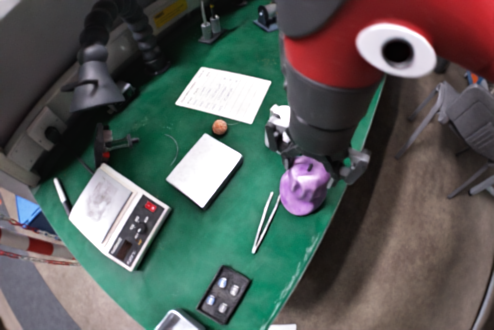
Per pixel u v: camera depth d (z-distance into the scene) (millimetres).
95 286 1017
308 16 103
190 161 459
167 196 453
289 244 408
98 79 304
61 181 473
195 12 793
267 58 622
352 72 129
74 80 454
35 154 430
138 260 378
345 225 1155
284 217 430
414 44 88
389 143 1363
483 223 1072
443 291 930
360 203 1202
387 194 1217
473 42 67
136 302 360
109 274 381
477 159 1292
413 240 1089
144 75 616
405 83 1614
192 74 603
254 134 510
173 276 385
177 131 520
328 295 1004
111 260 394
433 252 1043
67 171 485
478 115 645
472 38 66
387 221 1149
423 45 85
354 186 1247
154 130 525
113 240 366
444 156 1312
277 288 374
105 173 410
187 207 443
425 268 1010
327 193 447
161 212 411
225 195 452
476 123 679
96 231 360
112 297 361
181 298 367
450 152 1325
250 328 343
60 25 380
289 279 380
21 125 383
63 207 443
